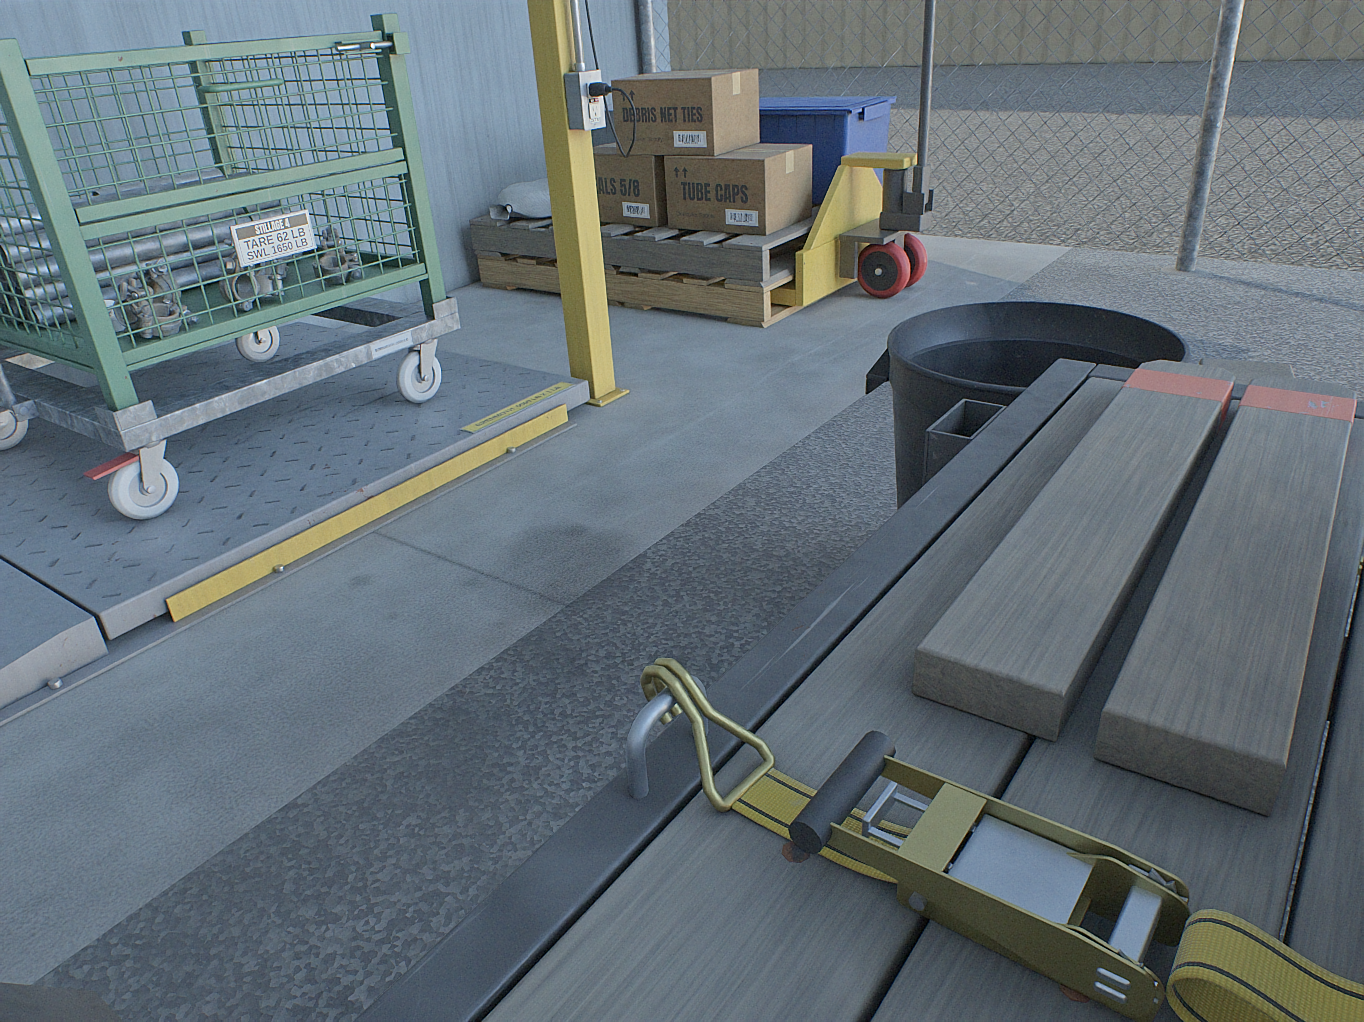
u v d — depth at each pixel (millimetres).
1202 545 672
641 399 2437
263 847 1174
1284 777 528
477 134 3469
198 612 1653
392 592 1684
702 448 2147
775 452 2105
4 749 1367
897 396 1372
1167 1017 410
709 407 2361
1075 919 445
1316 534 676
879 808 478
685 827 522
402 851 1155
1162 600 616
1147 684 544
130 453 1782
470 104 3413
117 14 2450
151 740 1366
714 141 2893
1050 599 625
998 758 554
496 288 3522
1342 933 440
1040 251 3526
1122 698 535
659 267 3040
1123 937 413
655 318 3061
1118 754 536
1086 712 585
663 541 1786
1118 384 1048
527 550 1787
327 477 1949
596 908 478
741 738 552
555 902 483
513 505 1955
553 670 1456
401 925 1060
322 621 1615
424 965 455
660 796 544
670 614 1571
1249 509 713
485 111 3474
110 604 1559
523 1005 433
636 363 2686
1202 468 862
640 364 2676
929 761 555
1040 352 1531
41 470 2075
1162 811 512
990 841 463
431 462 2022
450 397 2317
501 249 3411
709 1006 428
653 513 1887
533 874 500
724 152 2955
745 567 1687
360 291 2040
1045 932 411
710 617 1556
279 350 2748
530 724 1349
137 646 1571
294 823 1207
